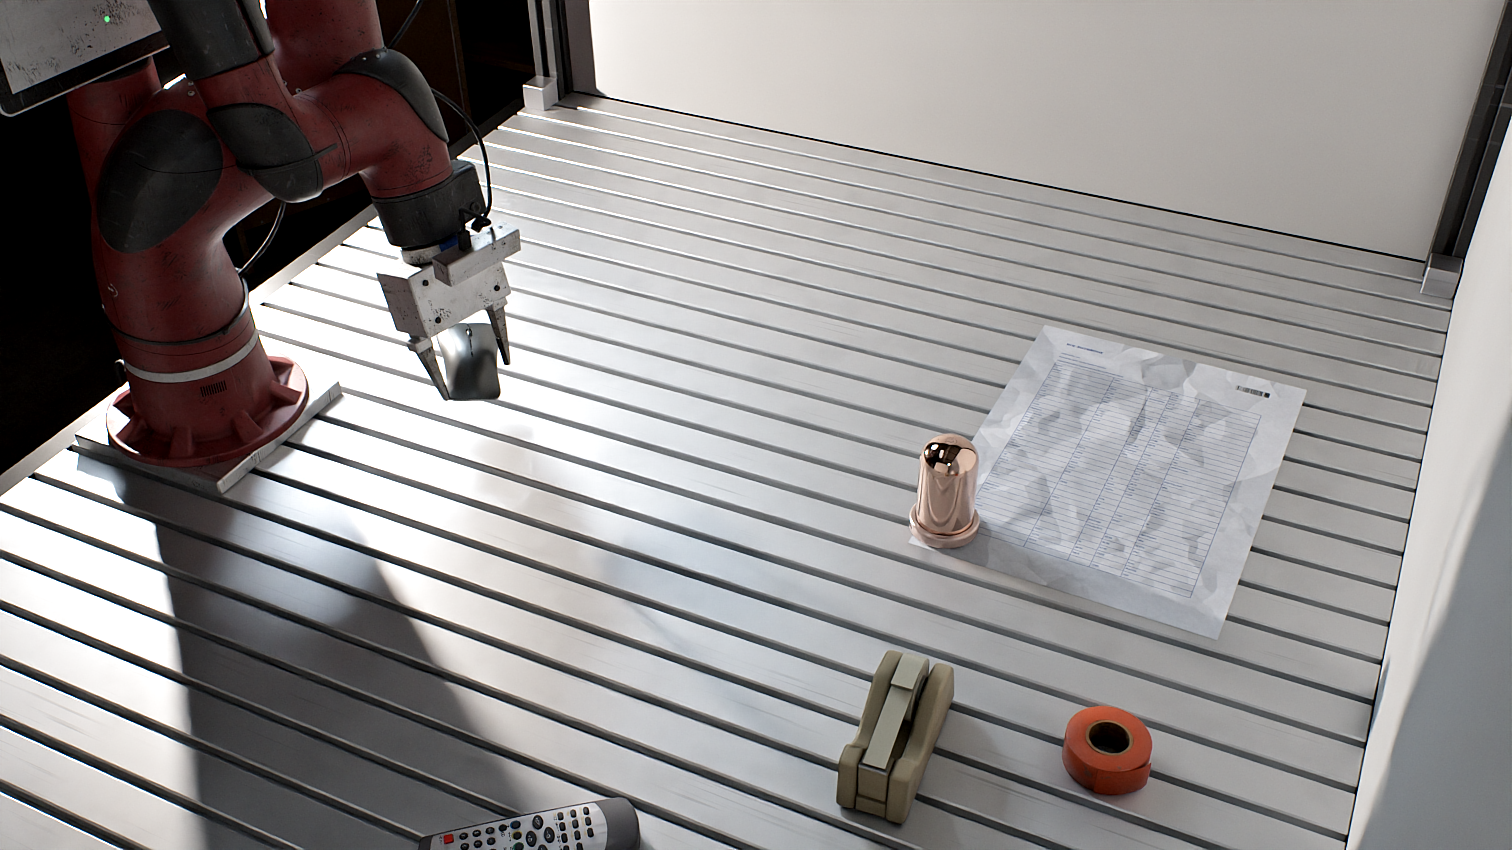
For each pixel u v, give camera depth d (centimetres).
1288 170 182.9
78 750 124.4
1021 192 197.3
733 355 168.4
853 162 204.9
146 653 133.0
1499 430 90.5
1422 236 180.2
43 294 324.3
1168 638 132.6
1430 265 174.2
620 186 200.6
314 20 139.9
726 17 205.8
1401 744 95.9
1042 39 187.3
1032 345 168.9
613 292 179.5
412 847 115.9
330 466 153.8
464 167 144.7
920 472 139.6
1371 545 142.0
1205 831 115.8
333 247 189.7
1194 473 150.3
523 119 217.4
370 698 128.9
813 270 182.6
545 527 146.4
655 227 192.9
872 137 206.4
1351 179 180.0
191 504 149.4
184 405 150.8
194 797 120.2
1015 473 150.8
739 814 117.8
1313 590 136.7
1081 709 125.8
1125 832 115.8
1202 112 183.5
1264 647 131.1
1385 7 167.2
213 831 117.5
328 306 178.1
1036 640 132.7
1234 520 144.5
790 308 177.2
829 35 200.3
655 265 184.3
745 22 205.0
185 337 146.2
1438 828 69.7
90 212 353.0
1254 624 133.9
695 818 117.6
